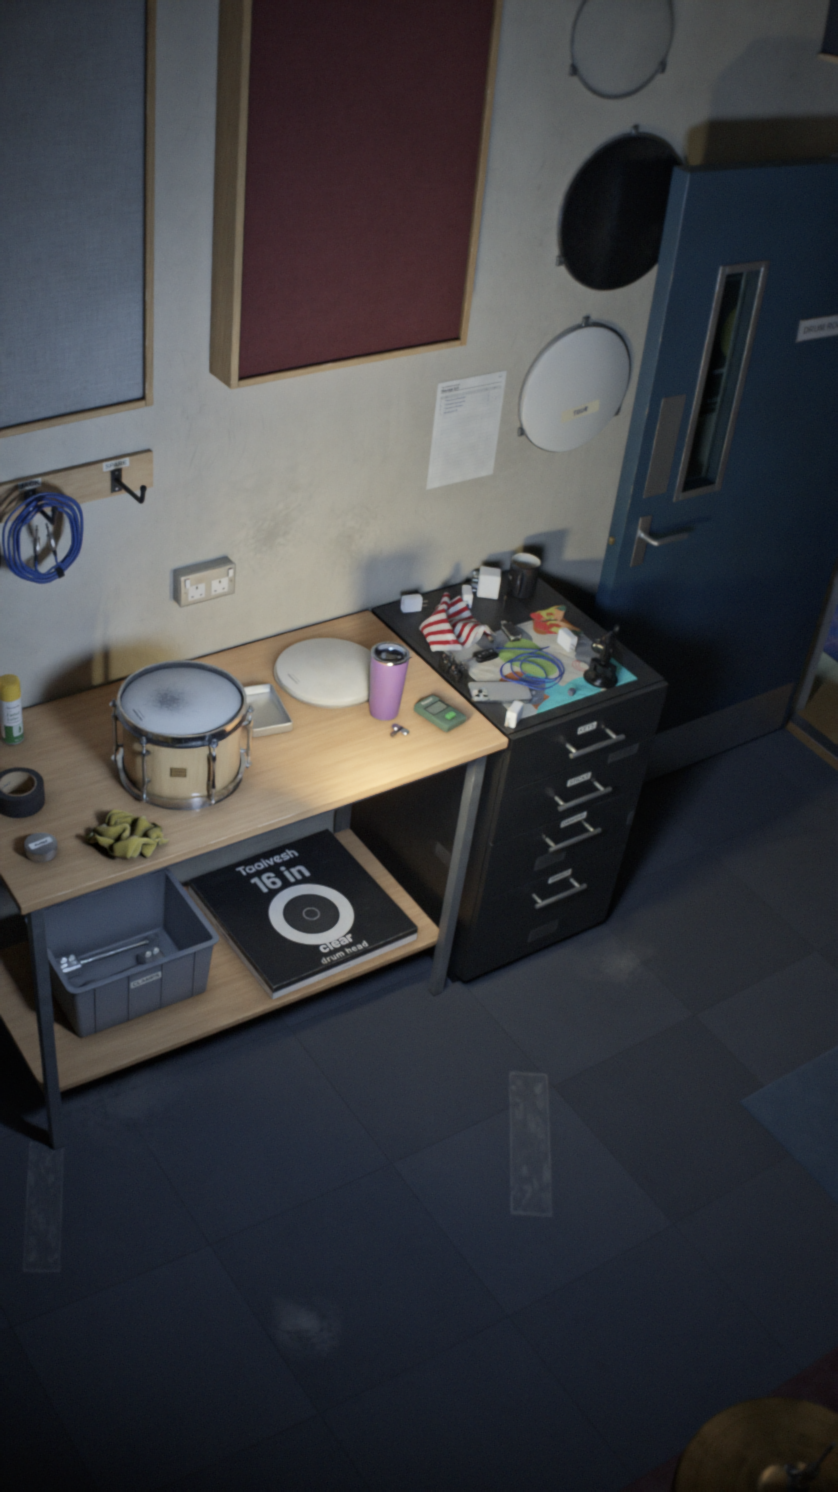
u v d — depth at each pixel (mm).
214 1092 3639
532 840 3653
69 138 2557
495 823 3532
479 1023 3842
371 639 3660
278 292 2981
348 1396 2977
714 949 4071
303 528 3523
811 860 4377
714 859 4373
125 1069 3687
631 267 3517
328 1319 3131
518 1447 2878
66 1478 2800
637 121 3278
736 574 4230
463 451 3632
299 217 2897
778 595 4410
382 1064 3726
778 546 4260
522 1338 3094
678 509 3916
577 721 3455
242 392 3203
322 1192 3407
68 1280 3189
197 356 3090
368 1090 3657
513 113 3101
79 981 3650
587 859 3843
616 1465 2838
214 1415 2933
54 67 2459
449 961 3928
